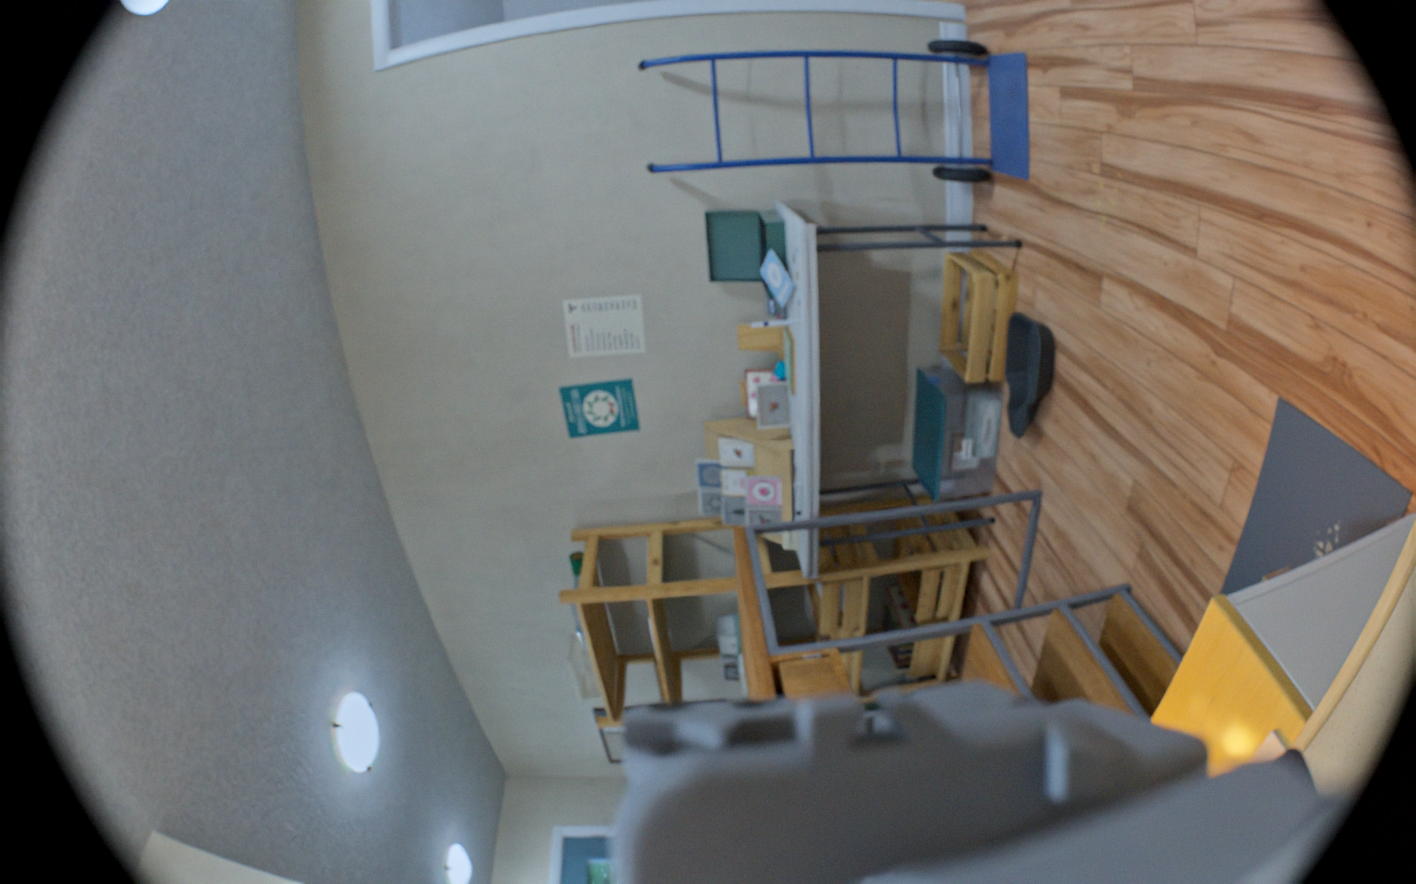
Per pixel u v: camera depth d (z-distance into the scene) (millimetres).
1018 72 1677
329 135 1976
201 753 1159
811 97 2076
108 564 986
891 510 1954
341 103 1928
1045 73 1537
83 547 906
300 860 1417
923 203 2260
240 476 1612
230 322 1589
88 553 920
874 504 2761
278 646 1672
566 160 2123
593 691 2693
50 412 831
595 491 2699
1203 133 973
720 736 63
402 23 2730
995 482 2334
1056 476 1860
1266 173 820
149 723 994
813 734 52
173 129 1199
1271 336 898
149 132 1096
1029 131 1718
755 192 2219
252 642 1537
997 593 2345
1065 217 1624
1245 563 996
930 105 2097
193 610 1290
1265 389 932
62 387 873
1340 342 711
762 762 53
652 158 2144
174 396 1314
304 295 2047
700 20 1935
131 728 923
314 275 2118
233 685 1391
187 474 1352
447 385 2453
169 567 1222
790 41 1983
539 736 3390
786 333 2138
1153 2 978
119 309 1076
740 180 2197
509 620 2986
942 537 2626
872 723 126
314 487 2060
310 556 1971
